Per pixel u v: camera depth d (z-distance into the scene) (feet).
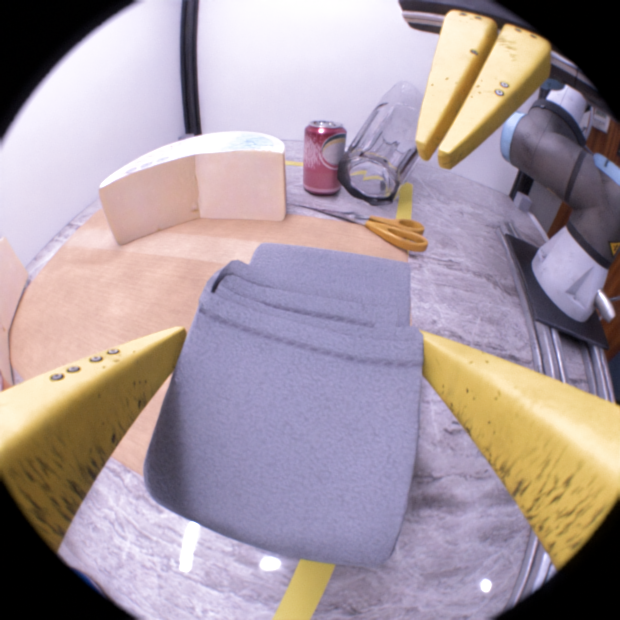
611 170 0.382
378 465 0.223
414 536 0.446
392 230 1.141
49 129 0.755
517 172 1.666
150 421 0.587
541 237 1.436
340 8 1.072
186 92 1.836
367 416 0.254
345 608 0.314
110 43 0.713
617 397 3.009
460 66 0.227
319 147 1.172
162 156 0.954
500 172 1.754
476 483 0.522
